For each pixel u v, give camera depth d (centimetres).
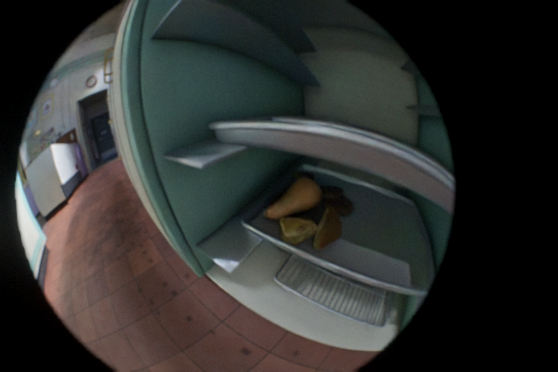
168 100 12.4
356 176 42.2
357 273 10.7
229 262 19.0
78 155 152.5
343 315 11.0
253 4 8.4
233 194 26.4
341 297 15.6
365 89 23.9
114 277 30.7
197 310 26.4
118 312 19.0
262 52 15.7
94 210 71.7
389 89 15.6
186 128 15.5
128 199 82.3
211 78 15.1
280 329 19.9
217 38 10.5
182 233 20.7
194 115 15.7
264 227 23.7
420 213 12.0
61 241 35.3
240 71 18.1
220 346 16.9
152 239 50.3
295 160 49.3
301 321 14.3
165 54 9.1
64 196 78.1
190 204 19.5
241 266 27.6
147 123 11.7
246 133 11.4
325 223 17.5
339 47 19.9
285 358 11.6
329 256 16.0
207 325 22.5
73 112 119.9
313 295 18.4
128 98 9.2
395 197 21.6
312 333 11.3
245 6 9.3
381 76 15.1
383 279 8.2
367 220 19.9
